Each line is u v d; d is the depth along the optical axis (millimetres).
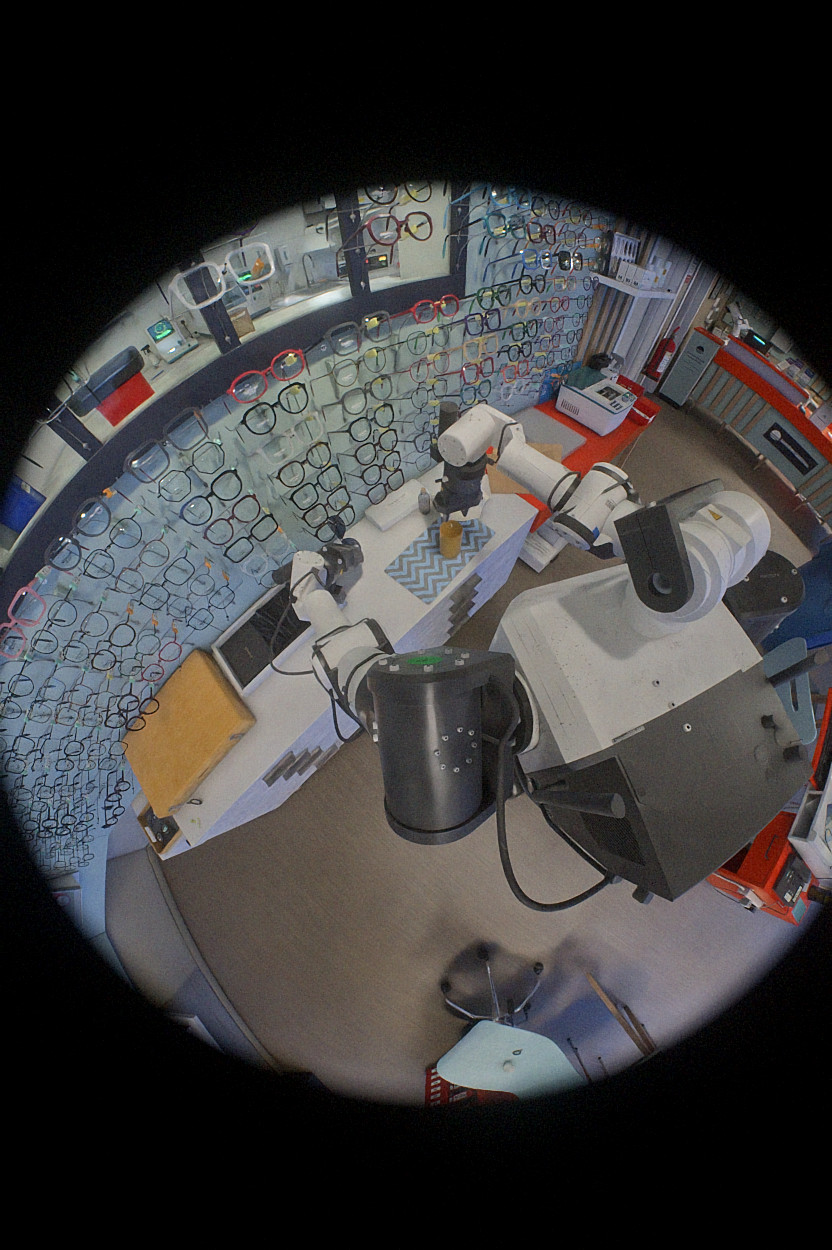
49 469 991
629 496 371
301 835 1288
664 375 2327
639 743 176
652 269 531
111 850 867
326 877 1228
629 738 179
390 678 184
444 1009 995
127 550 400
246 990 960
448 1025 955
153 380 1223
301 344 367
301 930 1129
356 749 1422
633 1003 934
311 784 1366
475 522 901
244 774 680
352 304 356
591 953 1083
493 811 231
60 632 345
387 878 1237
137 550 418
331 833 1297
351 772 1388
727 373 1671
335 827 1307
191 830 625
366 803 1346
